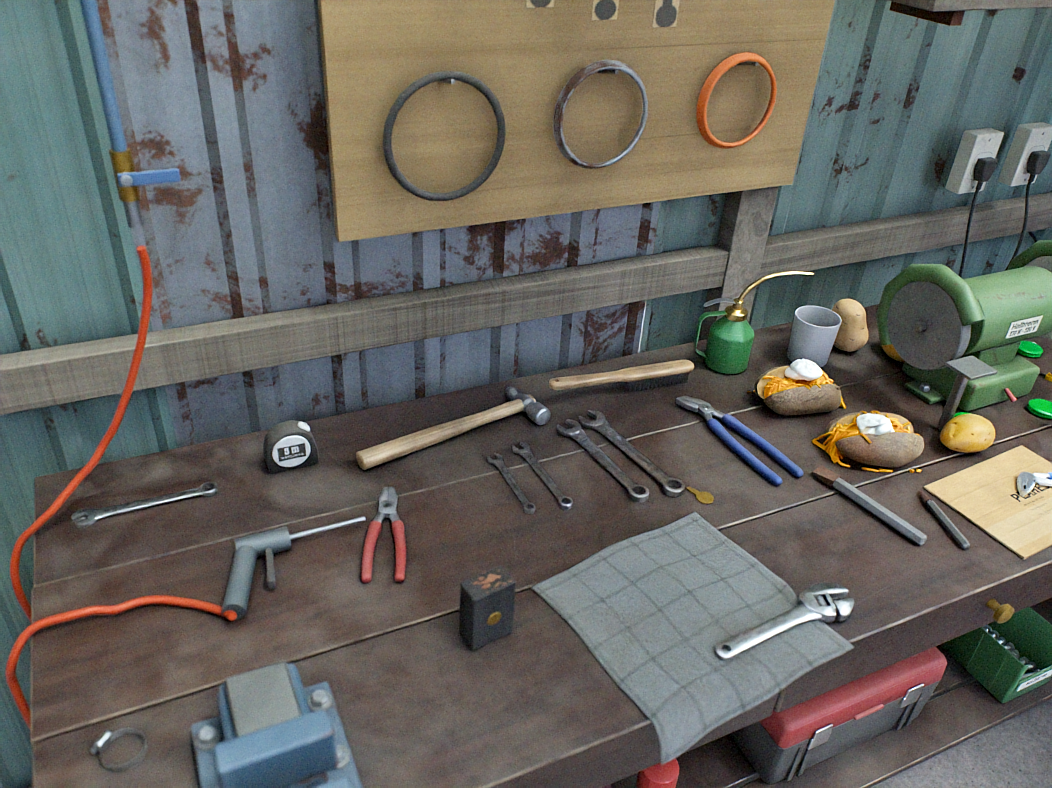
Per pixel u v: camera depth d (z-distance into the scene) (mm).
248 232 1194
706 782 1590
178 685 931
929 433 1412
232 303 1250
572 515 1196
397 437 1324
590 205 1336
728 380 1517
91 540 1106
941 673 1647
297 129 1160
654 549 1147
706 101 1292
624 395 1458
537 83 1190
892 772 1631
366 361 1404
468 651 992
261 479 1224
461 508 1195
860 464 1331
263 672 849
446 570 1095
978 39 1601
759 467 1292
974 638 1801
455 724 911
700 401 1429
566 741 901
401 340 1347
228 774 723
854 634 1045
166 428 1298
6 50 975
